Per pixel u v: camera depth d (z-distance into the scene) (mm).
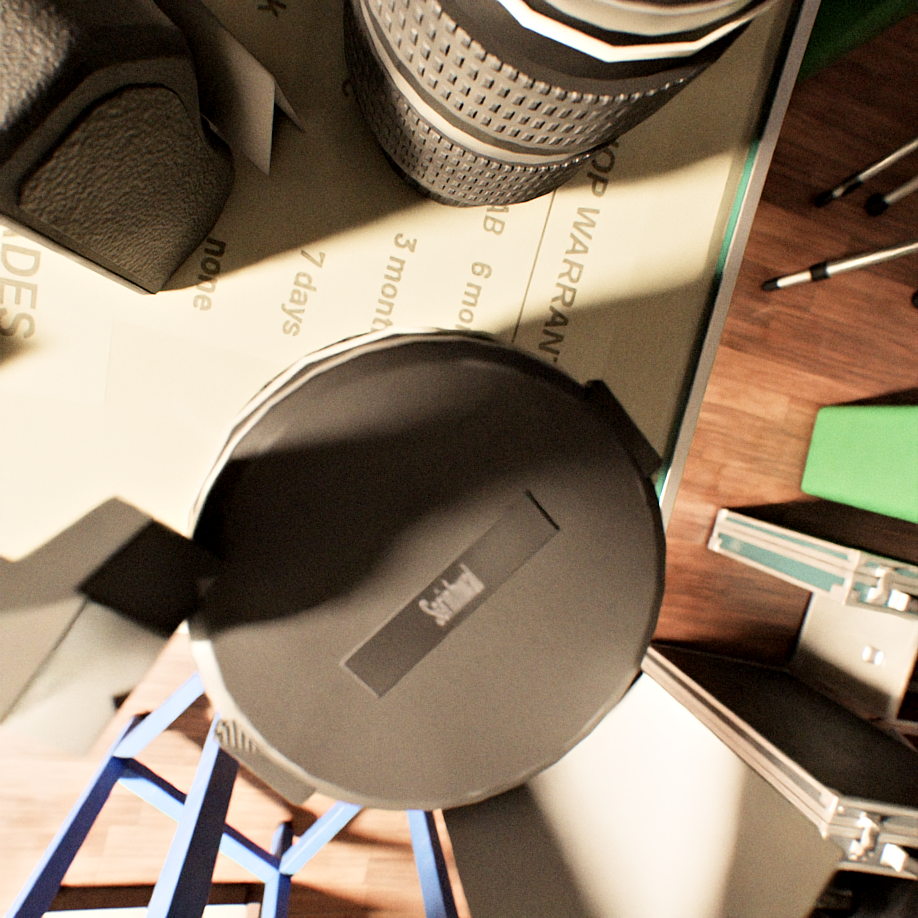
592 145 111
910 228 1317
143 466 167
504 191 135
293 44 159
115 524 54
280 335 170
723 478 1302
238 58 124
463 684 76
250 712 70
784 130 1206
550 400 73
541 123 99
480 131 109
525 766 80
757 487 1328
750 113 204
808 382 1317
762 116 200
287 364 172
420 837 853
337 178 167
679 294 199
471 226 178
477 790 79
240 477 65
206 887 467
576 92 89
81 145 86
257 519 66
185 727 1098
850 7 899
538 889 70
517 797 84
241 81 131
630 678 83
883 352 1354
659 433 214
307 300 170
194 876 466
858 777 906
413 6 87
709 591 1340
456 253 179
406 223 174
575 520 76
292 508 67
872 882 1039
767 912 57
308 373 71
